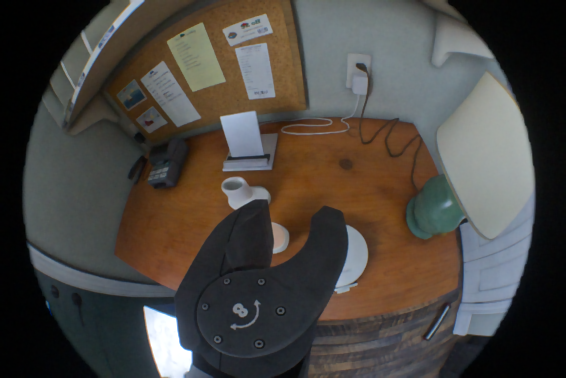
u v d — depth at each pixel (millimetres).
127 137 527
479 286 307
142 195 503
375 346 597
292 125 482
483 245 404
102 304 263
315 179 385
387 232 294
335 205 347
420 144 364
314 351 687
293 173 404
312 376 575
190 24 182
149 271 352
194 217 403
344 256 74
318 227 97
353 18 175
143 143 605
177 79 331
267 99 424
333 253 76
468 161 82
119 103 338
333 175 380
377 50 237
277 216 362
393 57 237
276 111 466
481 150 60
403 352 481
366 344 627
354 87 336
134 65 230
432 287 204
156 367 339
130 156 565
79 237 253
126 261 382
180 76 324
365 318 729
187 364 182
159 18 110
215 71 329
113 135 437
